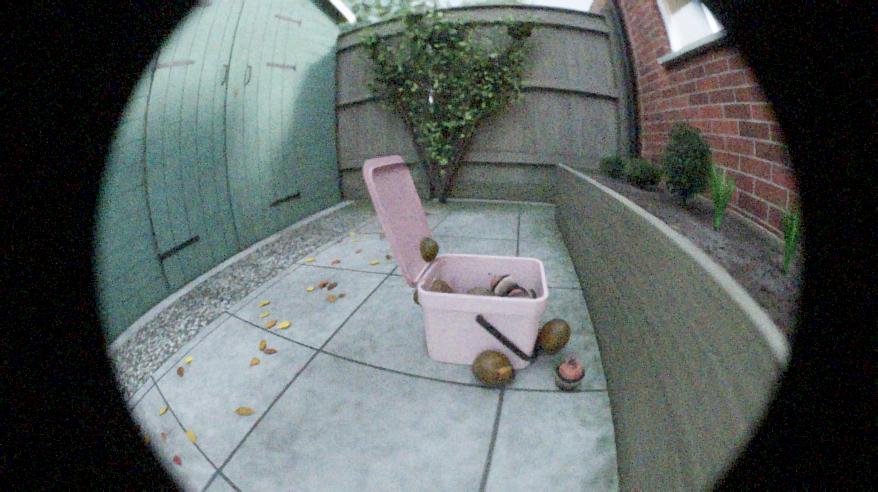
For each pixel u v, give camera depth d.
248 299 0.844
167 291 0.786
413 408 0.479
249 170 1.321
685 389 0.195
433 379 0.557
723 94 0.477
